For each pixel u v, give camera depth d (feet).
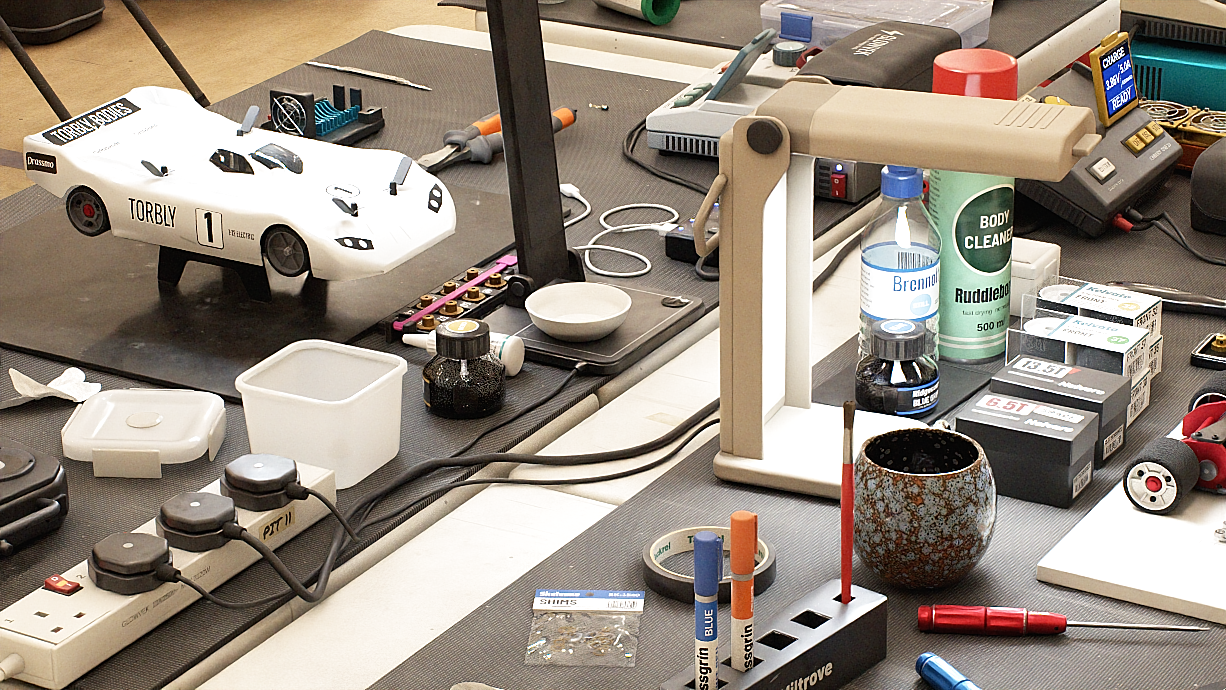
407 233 7.993
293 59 18.477
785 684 6.030
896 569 6.508
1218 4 9.452
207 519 6.563
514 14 7.838
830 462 7.058
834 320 8.059
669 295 8.095
